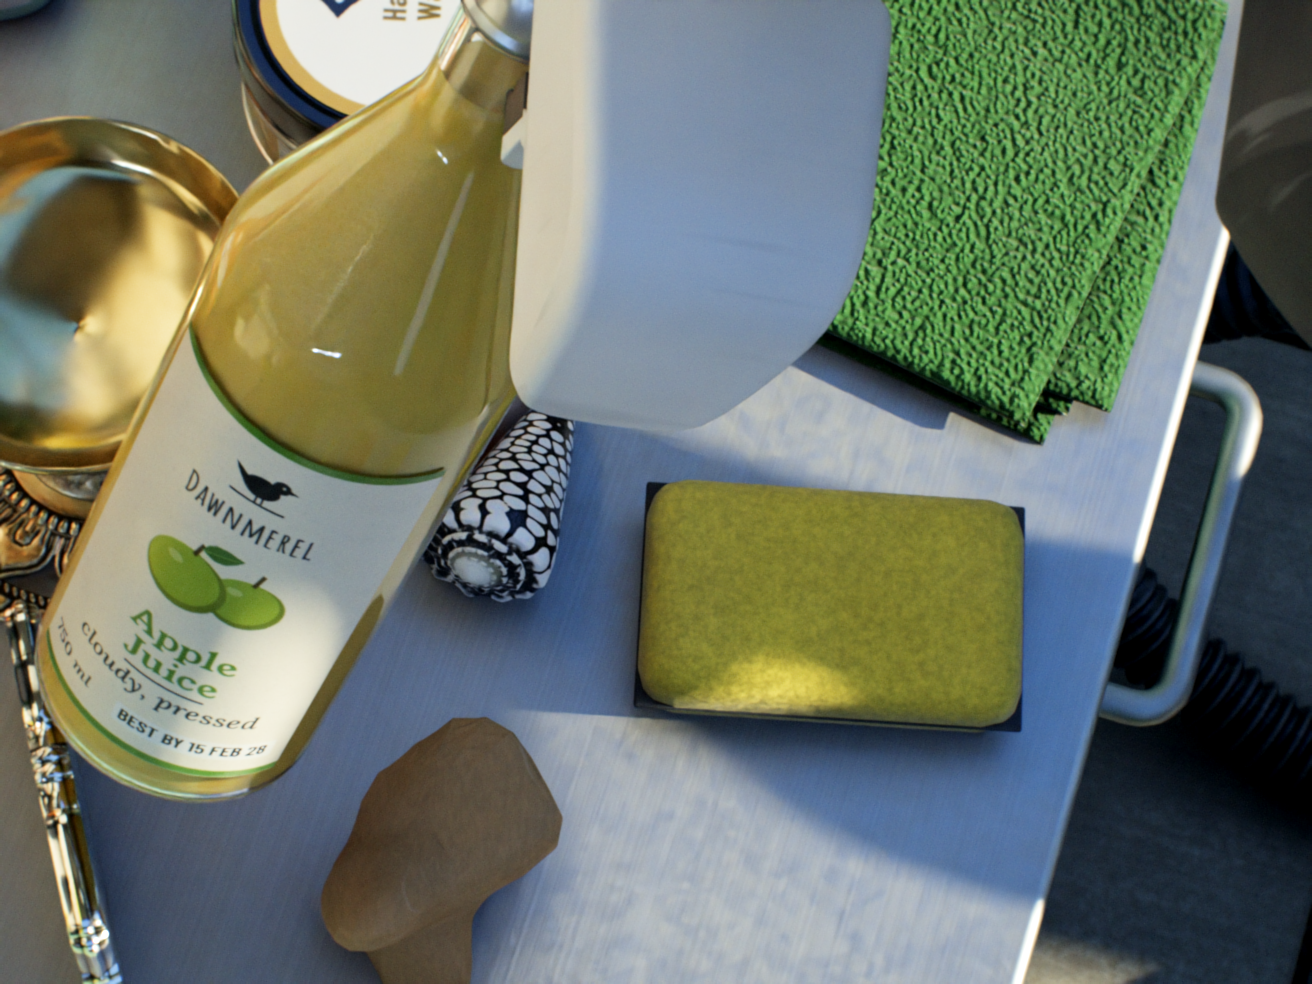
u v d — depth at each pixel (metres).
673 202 0.620
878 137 0.636
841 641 1.022
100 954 0.946
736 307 0.630
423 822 0.975
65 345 0.995
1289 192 0.510
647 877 1.023
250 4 1.063
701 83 0.625
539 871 1.022
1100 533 1.069
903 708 1.022
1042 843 1.032
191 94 1.111
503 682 1.043
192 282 0.999
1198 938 1.941
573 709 1.041
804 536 1.034
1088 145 1.104
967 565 1.033
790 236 0.626
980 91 1.110
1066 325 1.080
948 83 1.110
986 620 1.027
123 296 1.000
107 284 1.002
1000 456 1.077
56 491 1.051
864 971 1.015
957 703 1.020
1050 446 1.079
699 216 0.621
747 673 1.019
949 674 1.020
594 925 1.017
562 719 1.040
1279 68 0.513
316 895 1.017
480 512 1.020
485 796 0.976
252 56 1.056
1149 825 1.964
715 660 1.019
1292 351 2.075
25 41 1.116
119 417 0.983
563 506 1.046
